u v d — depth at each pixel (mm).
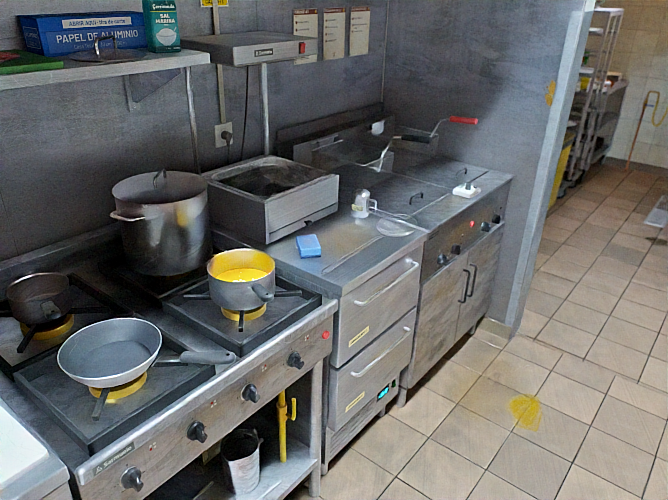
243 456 1797
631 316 3064
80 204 1663
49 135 1524
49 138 1527
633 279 3443
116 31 1473
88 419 1138
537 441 2219
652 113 5154
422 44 2547
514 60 2311
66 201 1625
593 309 3119
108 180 1713
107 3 1538
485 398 2436
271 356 1409
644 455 2169
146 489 1188
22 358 1307
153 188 1529
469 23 2376
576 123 4567
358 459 2111
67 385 1228
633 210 4482
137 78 1623
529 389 2498
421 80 2616
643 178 5206
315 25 2228
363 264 1672
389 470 2070
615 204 4585
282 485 1762
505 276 2709
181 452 1243
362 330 1752
